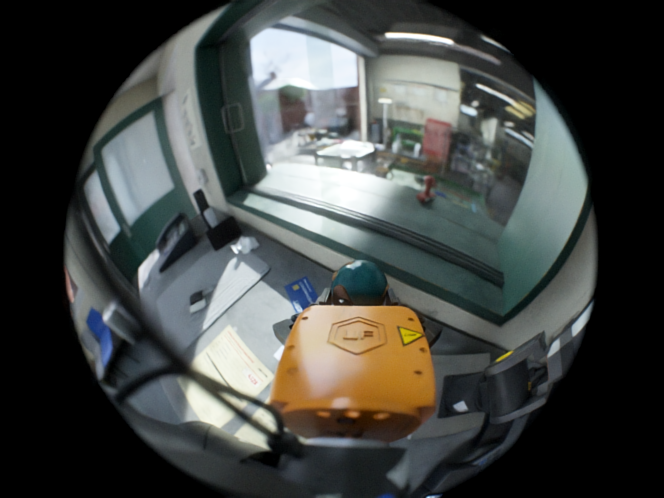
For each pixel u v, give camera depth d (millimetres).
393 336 99
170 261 421
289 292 350
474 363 183
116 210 541
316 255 407
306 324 120
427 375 64
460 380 157
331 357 85
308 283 364
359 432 53
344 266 223
